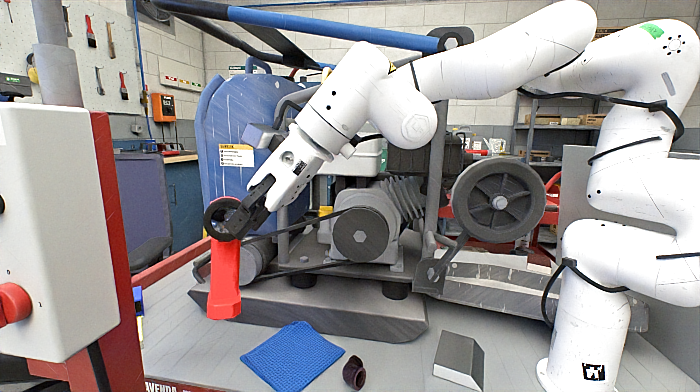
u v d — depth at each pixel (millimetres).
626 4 2752
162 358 588
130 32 2548
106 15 2337
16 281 288
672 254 388
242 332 667
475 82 428
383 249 624
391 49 3164
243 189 699
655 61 389
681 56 382
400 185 706
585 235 474
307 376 539
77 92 355
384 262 701
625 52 405
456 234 2969
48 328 293
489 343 649
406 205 684
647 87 410
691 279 376
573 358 496
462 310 768
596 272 463
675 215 394
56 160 286
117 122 2497
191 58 3324
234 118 670
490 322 722
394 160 619
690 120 2713
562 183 1001
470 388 532
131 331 431
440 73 455
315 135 367
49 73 333
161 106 2831
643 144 428
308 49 3308
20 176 263
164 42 2940
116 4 2435
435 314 748
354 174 672
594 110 2933
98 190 328
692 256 373
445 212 1347
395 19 3102
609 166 454
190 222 2418
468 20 2992
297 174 369
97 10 2267
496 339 662
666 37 379
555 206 1362
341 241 637
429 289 629
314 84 3029
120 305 412
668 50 381
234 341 638
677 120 407
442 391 525
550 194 2831
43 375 596
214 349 614
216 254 449
